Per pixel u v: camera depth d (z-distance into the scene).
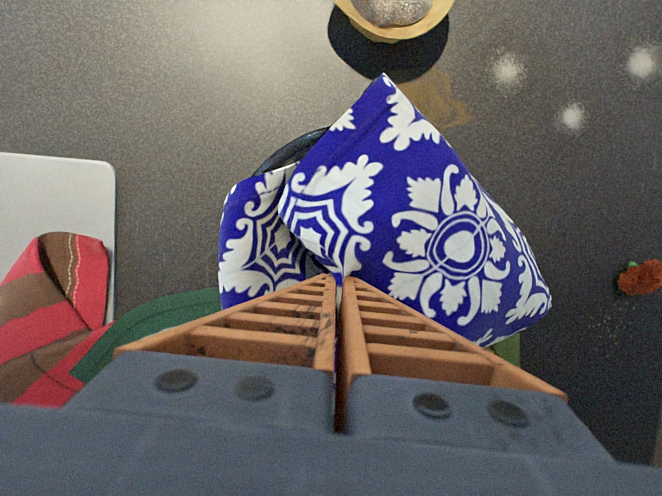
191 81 0.264
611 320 0.310
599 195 0.296
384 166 0.122
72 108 0.260
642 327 0.313
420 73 0.275
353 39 0.268
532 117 0.285
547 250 0.299
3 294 0.247
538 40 0.278
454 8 0.271
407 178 0.122
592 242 0.301
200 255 0.279
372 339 0.073
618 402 0.320
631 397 0.320
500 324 0.143
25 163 0.258
